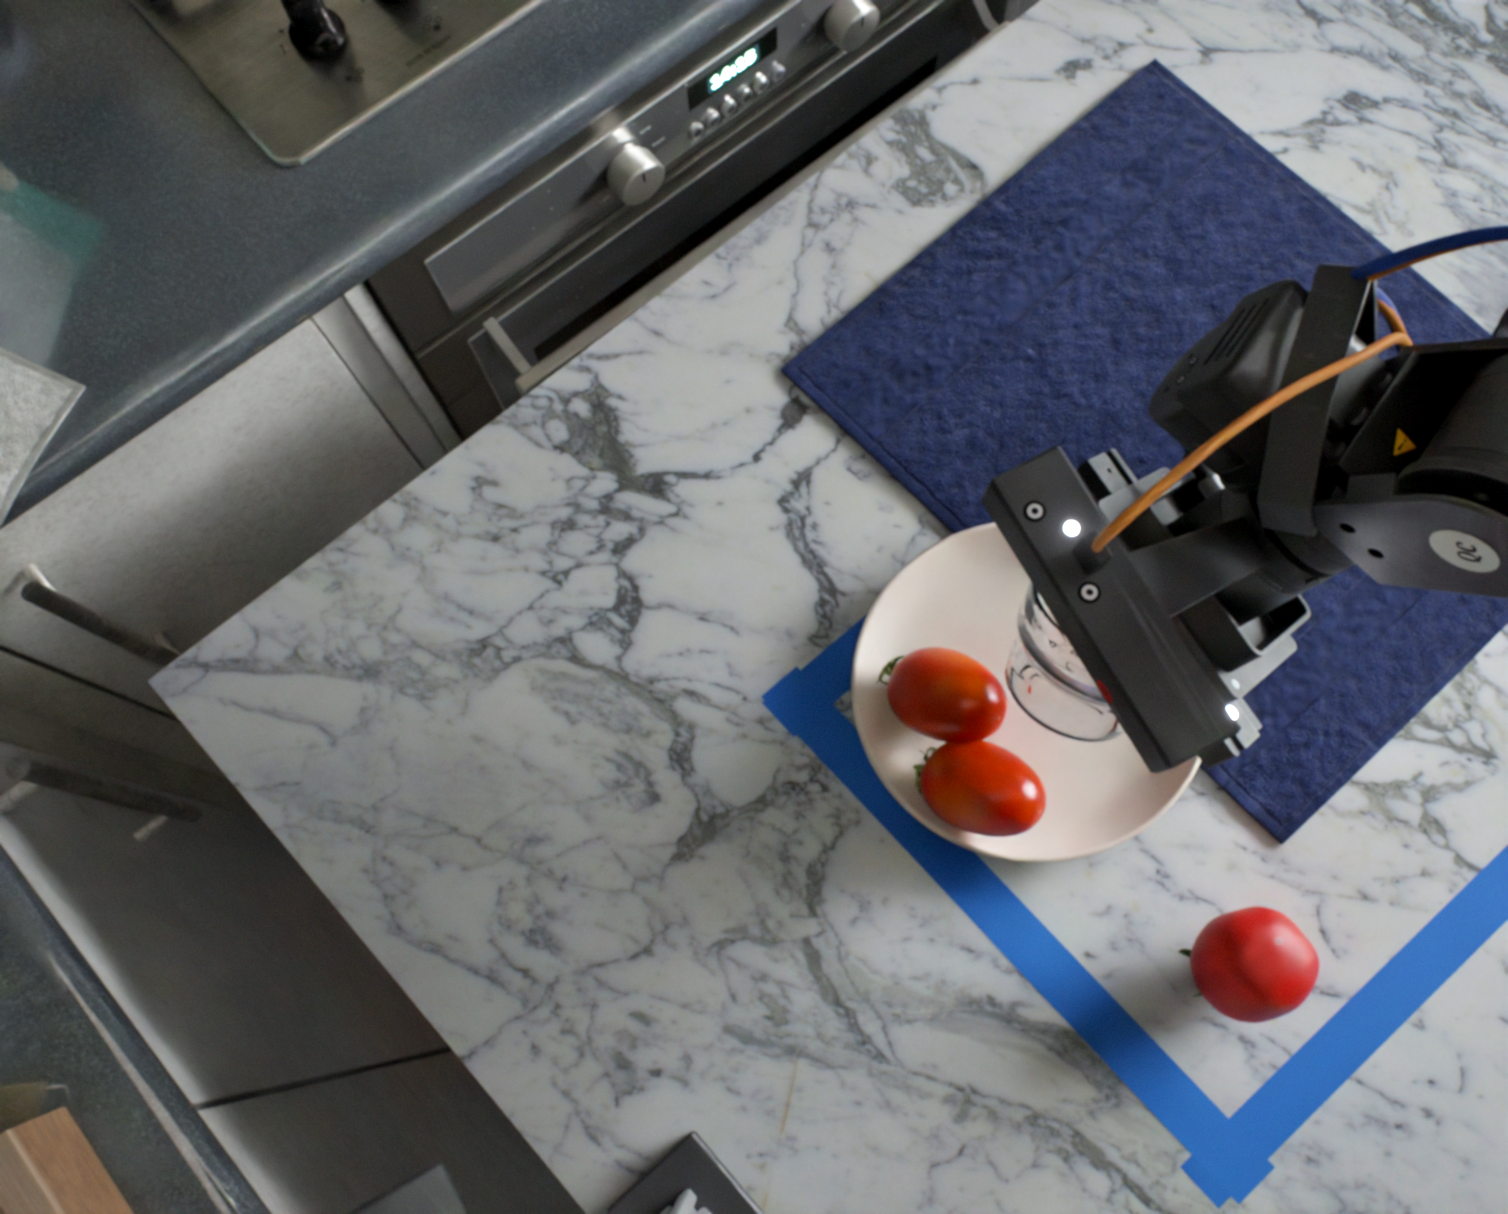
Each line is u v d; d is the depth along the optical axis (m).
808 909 0.767
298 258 0.813
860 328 0.859
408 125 0.838
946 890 0.770
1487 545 0.453
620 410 0.847
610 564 0.821
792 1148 0.733
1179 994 0.756
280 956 1.082
